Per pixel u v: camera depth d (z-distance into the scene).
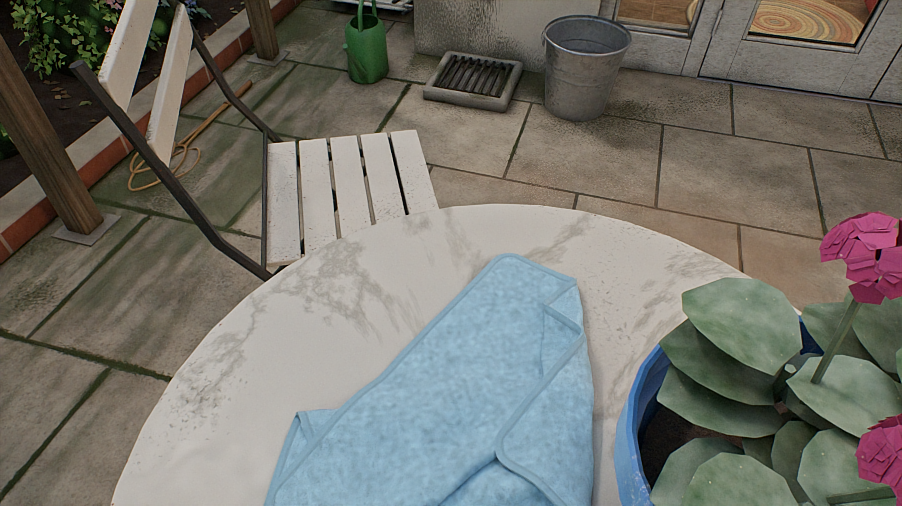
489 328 0.530
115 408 1.262
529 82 2.222
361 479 0.429
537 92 2.174
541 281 0.570
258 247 1.598
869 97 2.154
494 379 0.490
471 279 0.574
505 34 2.209
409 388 0.481
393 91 2.161
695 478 0.226
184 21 0.944
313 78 2.212
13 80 1.321
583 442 0.438
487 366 0.501
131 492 0.428
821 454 0.238
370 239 0.610
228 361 0.504
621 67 2.311
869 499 0.197
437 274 0.578
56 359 1.344
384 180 1.063
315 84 2.183
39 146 1.413
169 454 0.447
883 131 2.029
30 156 1.435
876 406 0.251
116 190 1.747
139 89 2.036
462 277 0.575
